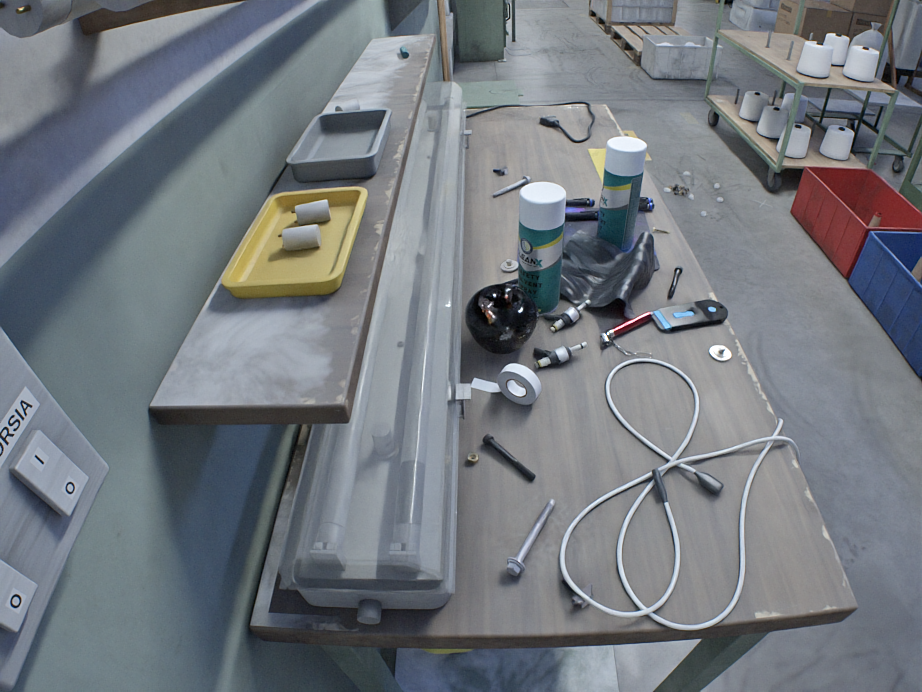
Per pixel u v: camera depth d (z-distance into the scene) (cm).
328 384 37.0
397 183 59.9
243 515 51.0
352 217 50.1
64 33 26.7
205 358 39.9
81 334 29.9
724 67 472.2
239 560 49.3
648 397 66.6
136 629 32.7
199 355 40.2
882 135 248.9
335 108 75.8
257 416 36.5
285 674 57.5
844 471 154.0
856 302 212.1
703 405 65.0
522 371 63.9
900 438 160.3
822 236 239.0
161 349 38.6
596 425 64.0
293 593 51.0
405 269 71.3
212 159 46.5
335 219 53.2
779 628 47.2
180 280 41.4
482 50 500.4
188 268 42.7
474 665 102.3
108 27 28.2
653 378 68.8
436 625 48.1
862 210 255.8
